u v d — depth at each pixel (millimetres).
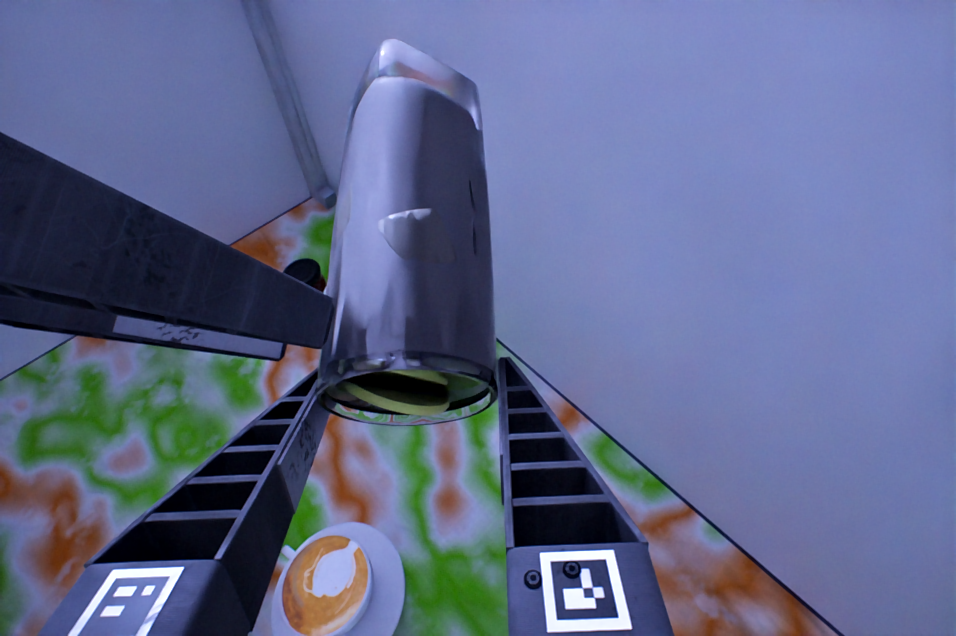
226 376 767
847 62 268
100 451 701
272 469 154
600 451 671
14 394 764
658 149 385
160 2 689
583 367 641
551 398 721
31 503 661
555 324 636
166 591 117
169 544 142
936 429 340
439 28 498
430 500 641
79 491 668
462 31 476
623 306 517
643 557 119
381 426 706
